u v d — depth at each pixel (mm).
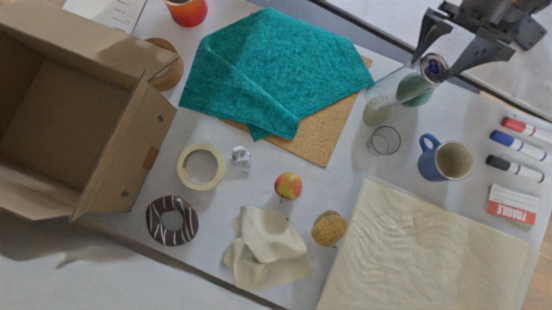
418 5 889
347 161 819
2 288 417
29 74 823
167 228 796
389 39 902
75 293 477
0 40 723
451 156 800
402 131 830
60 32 683
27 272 479
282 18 863
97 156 815
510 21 857
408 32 878
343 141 826
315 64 846
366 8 887
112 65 649
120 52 686
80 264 580
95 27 728
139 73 652
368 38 1309
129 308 500
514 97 854
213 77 844
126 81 709
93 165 812
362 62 847
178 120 832
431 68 573
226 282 847
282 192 756
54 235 662
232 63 849
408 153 822
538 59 869
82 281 522
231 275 781
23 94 830
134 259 723
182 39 862
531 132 809
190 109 834
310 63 846
